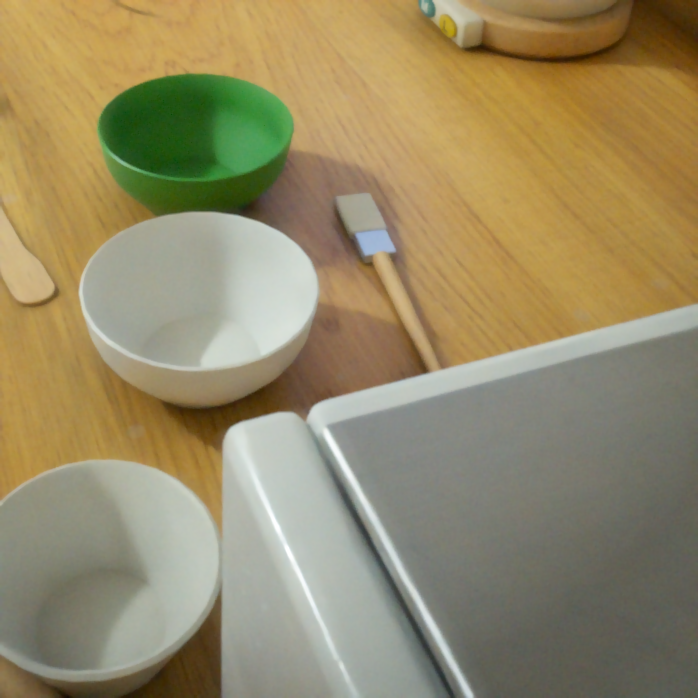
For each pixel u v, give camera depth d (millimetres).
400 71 794
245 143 689
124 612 443
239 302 580
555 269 621
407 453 260
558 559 237
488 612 227
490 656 219
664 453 260
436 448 261
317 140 723
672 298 602
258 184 622
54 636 434
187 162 696
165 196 613
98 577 455
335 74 790
